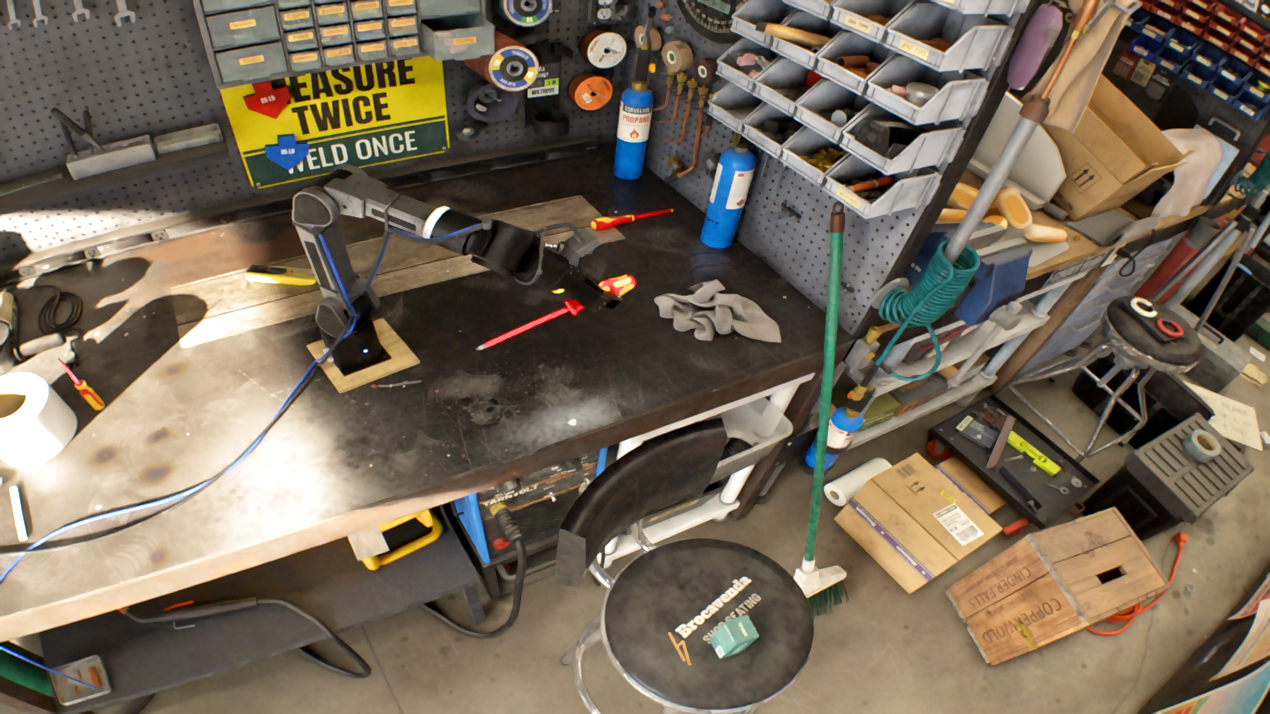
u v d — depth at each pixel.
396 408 1.133
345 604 1.385
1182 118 1.981
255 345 1.211
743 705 1.017
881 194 1.046
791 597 1.145
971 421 2.213
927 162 0.978
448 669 1.653
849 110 1.010
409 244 1.461
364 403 1.135
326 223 0.880
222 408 1.100
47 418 0.957
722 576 1.161
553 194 1.647
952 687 1.687
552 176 1.709
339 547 1.482
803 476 2.186
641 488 1.019
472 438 1.101
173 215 1.410
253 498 0.983
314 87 1.340
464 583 1.448
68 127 1.135
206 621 1.316
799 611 1.128
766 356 1.292
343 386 1.146
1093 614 1.399
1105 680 1.692
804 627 1.110
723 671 1.038
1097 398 2.458
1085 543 1.544
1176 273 2.407
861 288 1.280
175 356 1.175
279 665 1.608
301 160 1.462
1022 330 2.000
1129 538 1.558
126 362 1.154
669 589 1.137
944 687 1.687
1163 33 1.809
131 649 1.243
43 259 1.281
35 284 1.287
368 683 1.603
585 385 1.204
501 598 1.811
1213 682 1.316
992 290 1.230
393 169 1.596
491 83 1.366
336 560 1.458
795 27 1.039
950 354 1.878
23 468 0.966
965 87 0.870
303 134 1.414
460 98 1.530
